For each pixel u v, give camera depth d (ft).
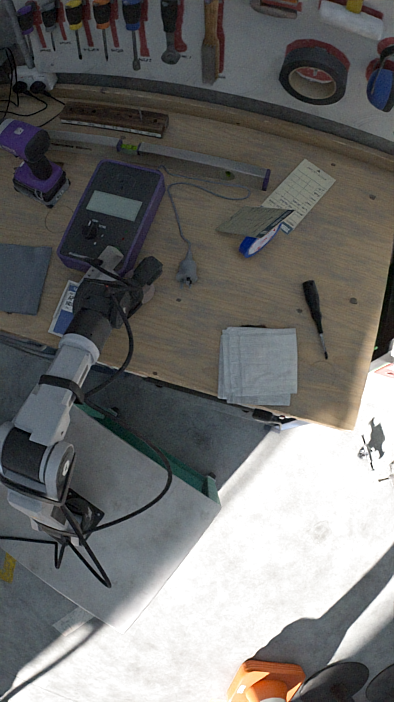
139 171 3.177
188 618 5.463
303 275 3.223
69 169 3.402
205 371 3.102
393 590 5.478
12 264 3.239
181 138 3.443
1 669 5.149
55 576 2.992
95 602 2.956
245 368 3.074
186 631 5.422
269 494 5.784
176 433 5.939
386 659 5.206
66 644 5.346
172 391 5.579
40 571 2.997
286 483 5.809
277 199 3.325
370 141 3.232
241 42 2.469
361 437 5.908
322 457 5.866
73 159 3.419
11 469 1.901
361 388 3.073
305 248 3.261
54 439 1.911
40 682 5.138
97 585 2.983
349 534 5.665
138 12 2.194
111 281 2.518
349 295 3.195
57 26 2.489
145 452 5.187
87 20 2.424
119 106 3.519
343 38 2.134
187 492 3.115
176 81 3.040
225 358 3.095
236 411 5.530
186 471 5.146
